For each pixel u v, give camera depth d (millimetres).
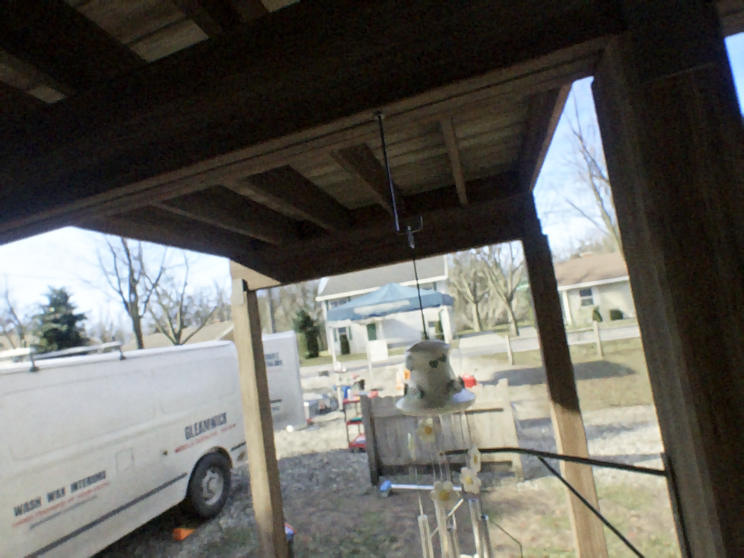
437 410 619
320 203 2328
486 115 1794
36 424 3210
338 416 9747
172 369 4717
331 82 743
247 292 2760
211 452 5014
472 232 2335
